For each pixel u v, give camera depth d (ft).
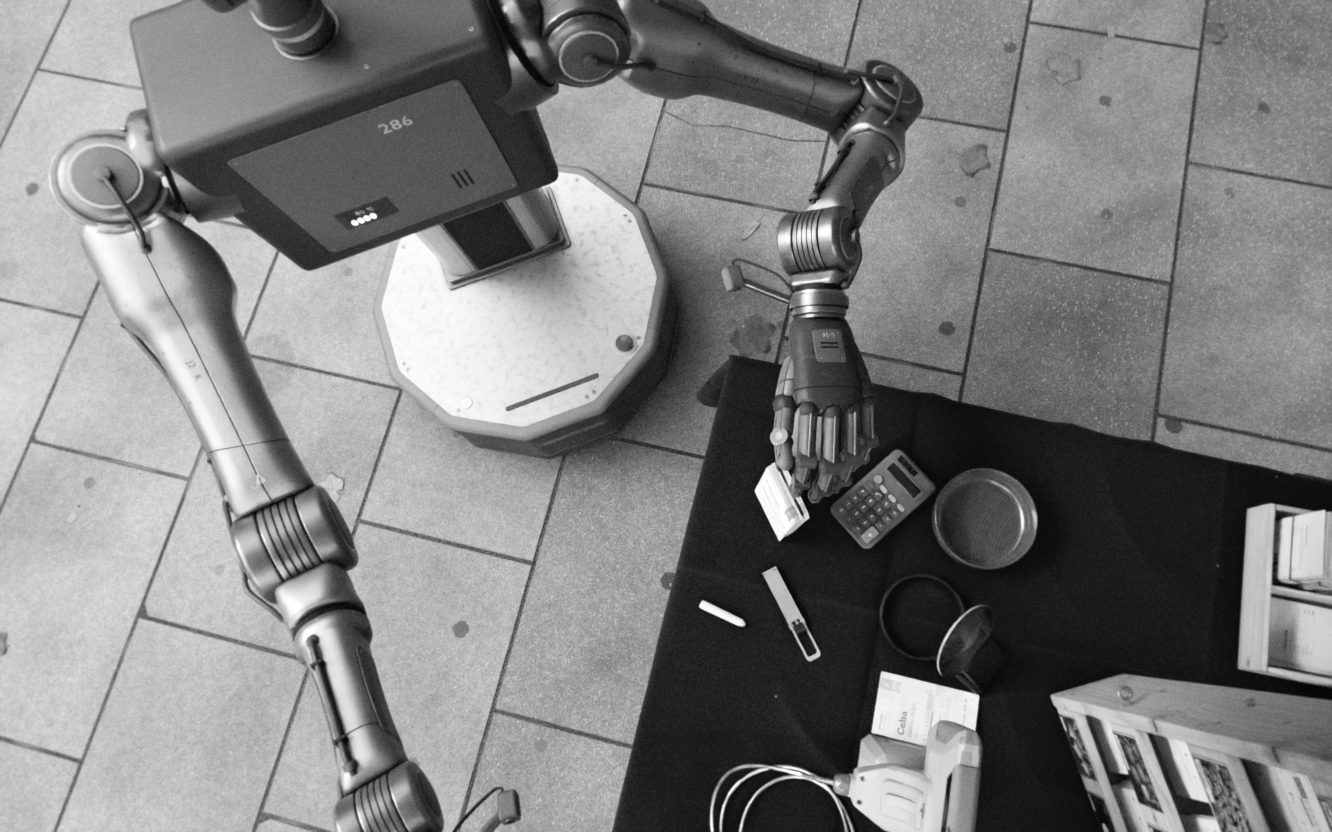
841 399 2.999
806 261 3.137
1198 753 2.223
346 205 3.393
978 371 6.146
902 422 3.624
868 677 3.384
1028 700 3.329
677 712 3.394
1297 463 5.859
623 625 5.862
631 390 5.604
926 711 3.317
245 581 3.061
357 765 2.589
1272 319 6.111
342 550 3.070
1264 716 2.118
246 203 3.181
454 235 5.094
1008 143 6.568
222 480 3.059
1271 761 1.870
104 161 2.930
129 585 6.135
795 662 3.414
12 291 6.766
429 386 5.466
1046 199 6.437
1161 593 3.395
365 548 6.098
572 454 6.177
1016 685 3.344
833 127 3.844
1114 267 6.274
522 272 5.621
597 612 5.894
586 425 5.556
